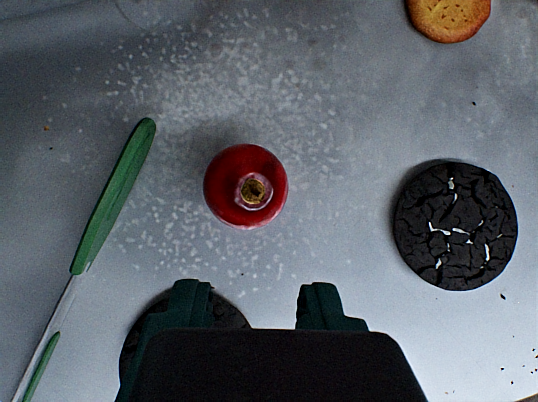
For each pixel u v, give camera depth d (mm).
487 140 386
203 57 361
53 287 339
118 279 345
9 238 337
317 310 139
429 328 371
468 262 359
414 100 380
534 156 390
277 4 371
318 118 370
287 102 367
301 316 138
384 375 57
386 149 375
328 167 368
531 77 394
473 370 374
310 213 365
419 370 368
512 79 392
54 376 336
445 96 383
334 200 368
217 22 364
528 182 388
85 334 340
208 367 57
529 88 393
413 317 370
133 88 353
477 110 386
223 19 365
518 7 396
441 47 385
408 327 369
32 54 346
